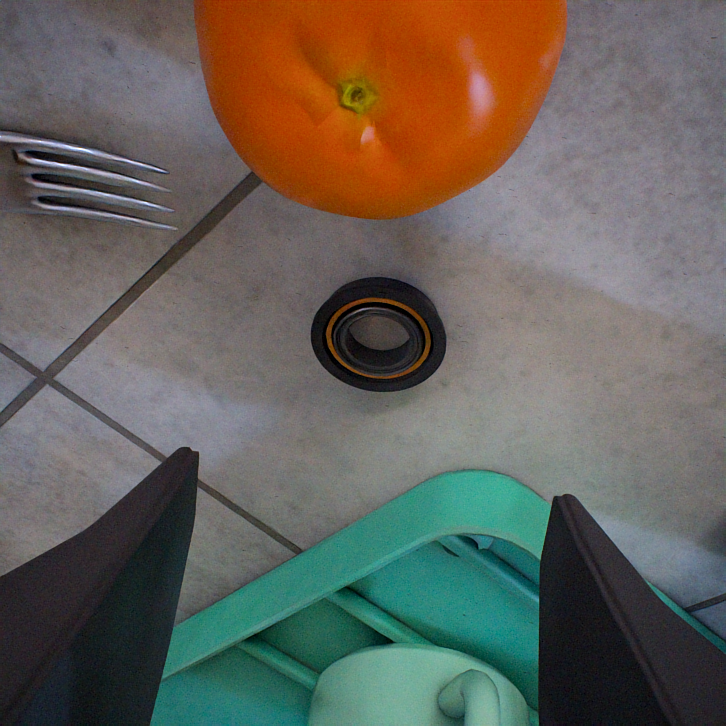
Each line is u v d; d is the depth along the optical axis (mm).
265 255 229
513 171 203
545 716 119
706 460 253
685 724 81
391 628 311
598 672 101
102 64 201
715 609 298
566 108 191
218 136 208
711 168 195
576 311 226
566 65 185
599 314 226
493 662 325
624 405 244
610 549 112
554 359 237
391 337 241
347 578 268
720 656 92
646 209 204
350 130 147
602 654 100
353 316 229
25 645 83
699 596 295
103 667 96
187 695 378
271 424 271
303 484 287
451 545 274
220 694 373
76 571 95
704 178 197
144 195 223
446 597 303
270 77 145
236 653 349
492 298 227
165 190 208
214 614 322
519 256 218
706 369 232
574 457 261
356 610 306
